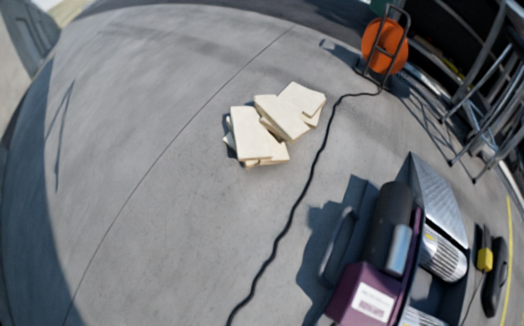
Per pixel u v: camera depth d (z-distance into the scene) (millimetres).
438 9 820
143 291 384
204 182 560
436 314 289
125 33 1324
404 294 285
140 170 576
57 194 492
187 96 753
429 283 353
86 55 1279
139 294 377
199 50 950
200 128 663
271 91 758
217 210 518
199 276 425
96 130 679
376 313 264
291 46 954
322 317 358
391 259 293
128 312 341
